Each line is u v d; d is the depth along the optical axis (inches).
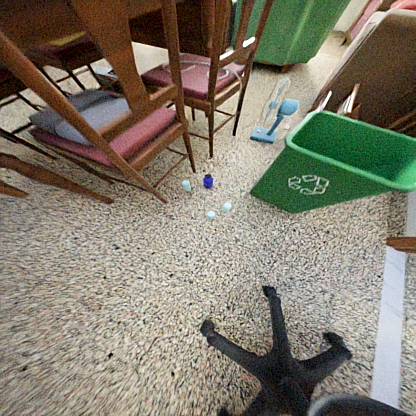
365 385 20.95
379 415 8.68
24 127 30.42
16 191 16.21
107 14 8.34
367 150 20.27
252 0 16.68
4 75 25.22
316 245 29.79
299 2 42.15
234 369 21.39
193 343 22.58
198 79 24.96
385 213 33.42
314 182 19.69
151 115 20.28
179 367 21.36
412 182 14.51
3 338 22.36
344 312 24.80
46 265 27.03
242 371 21.32
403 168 16.87
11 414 19.04
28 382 20.35
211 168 38.20
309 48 53.56
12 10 11.13
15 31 11.72
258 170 38.24
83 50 31.18
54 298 24.78
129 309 24.33
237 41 19.47
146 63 63.67
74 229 30.16
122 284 25.93
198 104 25.05
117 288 25.64
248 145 42.33
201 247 29.10
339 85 34.95
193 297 25.29
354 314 24.71
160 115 20.33
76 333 22.81
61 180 20.85
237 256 28.49
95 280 26.11
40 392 19.96
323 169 16.96
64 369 21.00
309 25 47.54
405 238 27.72
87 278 26.23
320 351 22.49
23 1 11.29
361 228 31.65
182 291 25.65
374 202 34.66
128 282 26.09
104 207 32.53
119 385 20.42
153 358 21.73
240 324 23.76
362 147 20.26
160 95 15.21
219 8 14.16
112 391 20.15
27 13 11.70
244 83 29.14
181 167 38.12
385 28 25.56
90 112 17.18
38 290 25.24
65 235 29.57
